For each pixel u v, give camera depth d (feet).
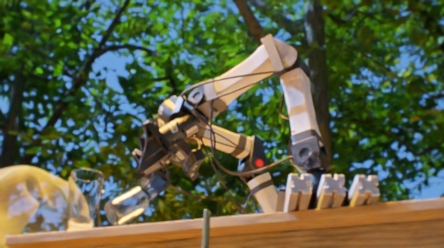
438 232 3.871
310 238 4.135
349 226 4.083
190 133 5.306
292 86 4.894
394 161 24.999
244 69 5.218
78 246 4.721
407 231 3.939
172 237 4.443
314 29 18.829
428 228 3.903
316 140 4.554
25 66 24.702
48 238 4.651
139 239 4.512
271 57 5.022
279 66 4.936
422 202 3.817
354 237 4.037
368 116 21.962
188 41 20.731
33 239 4.694
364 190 3.825
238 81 5.199
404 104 19.221
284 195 4.211
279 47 5.043
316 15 19.064
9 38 17.882
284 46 5.022
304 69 4.986
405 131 22.093
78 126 18.821
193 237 4.425
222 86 5.243
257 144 6.579
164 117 5.446
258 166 6.470
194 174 6.201
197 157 5.073
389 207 3.873
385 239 3.963
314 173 4.453
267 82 18.858
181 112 5.343
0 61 24.707
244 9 17.461
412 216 3.889
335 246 4.053
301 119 4.730
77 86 24.423
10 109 26.310
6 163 25.247
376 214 3.885
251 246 4.252
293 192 3.831
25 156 24.622
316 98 17.789
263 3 20.823
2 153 25.441
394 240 3.941
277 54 5.006
